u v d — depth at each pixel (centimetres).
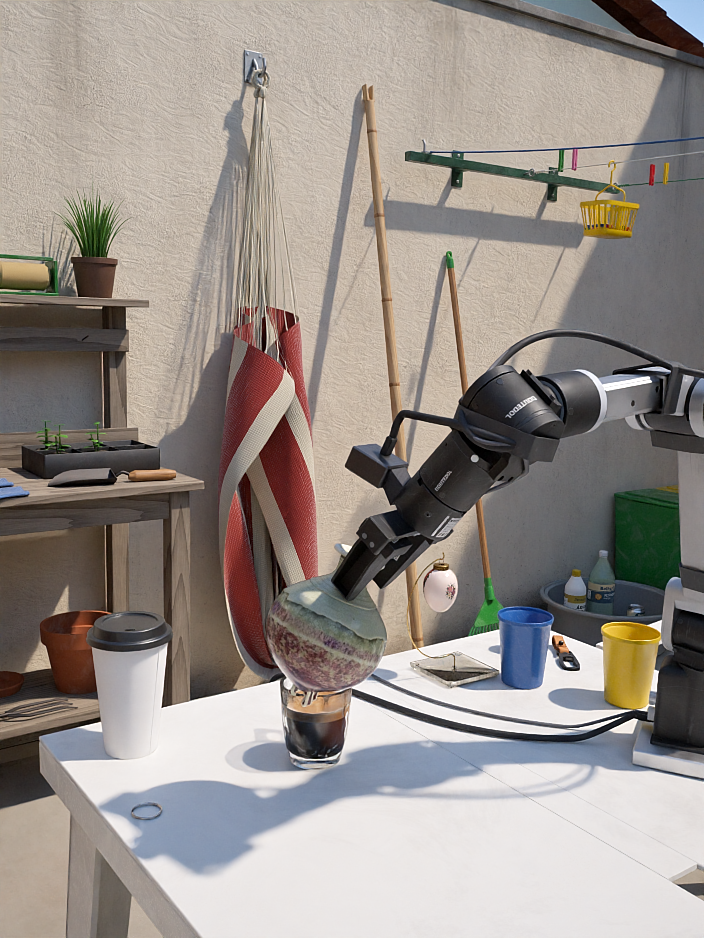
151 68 254.5
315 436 302.6
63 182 245.1
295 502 271.7
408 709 114.5
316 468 304.6
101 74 246.9
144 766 99.7
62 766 99.6
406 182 309.8
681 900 78.6
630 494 386.4
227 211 273.5
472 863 83.3
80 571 262.5
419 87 307.6
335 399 305.2
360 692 119.4
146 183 258.2
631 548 385.1
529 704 118.9
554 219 352.3
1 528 201.9
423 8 304.1
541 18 333.2
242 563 276.2
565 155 351.1
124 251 257.2
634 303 386.1
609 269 374.3
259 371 258.4
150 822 88.7
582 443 379.3
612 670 118.3
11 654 254.3
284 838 86.5
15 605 253.1
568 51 344.6
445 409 333.6
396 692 121.7
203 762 101.0
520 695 121.8
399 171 307.5
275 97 277.5
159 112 257.5
